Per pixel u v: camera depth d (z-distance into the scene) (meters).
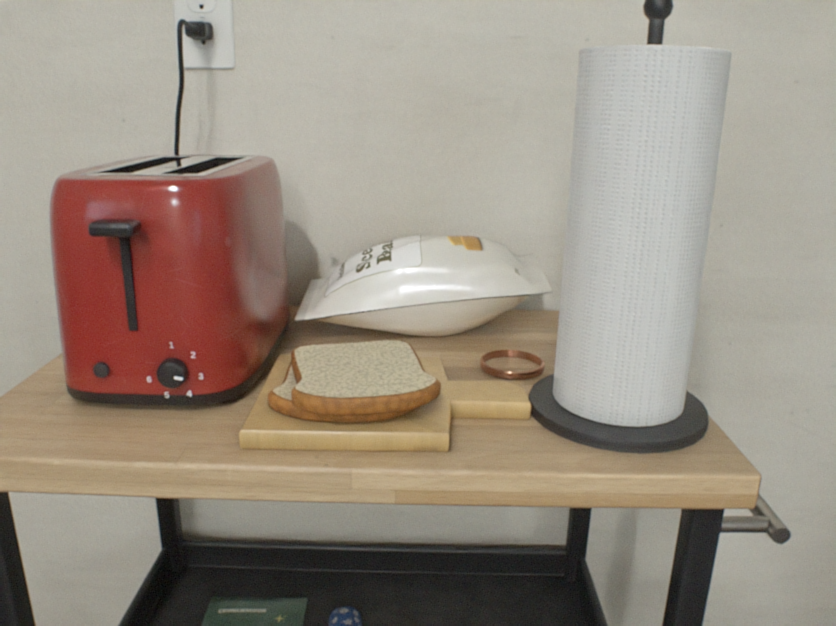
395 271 0.729
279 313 0.710
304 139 0.836
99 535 1.006
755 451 0.954
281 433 0.512
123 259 0.533
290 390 0.550
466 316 0.739
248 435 0.512
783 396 0.929
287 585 0.931
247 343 0.597
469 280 0.721
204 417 0.566
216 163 0.723
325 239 0.872
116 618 1.051
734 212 0.856
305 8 0.792
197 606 0.887
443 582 0.943
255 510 0.989
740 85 0.811
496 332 0.785
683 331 0.525
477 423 0.565
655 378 0.527
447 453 0.517
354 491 0.498
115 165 0.623
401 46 0.803
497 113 0.824
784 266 0.875
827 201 0.850
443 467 0.497
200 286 0.546
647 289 0.505
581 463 0.505
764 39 0.795
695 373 0.920
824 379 0.921
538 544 1.001
